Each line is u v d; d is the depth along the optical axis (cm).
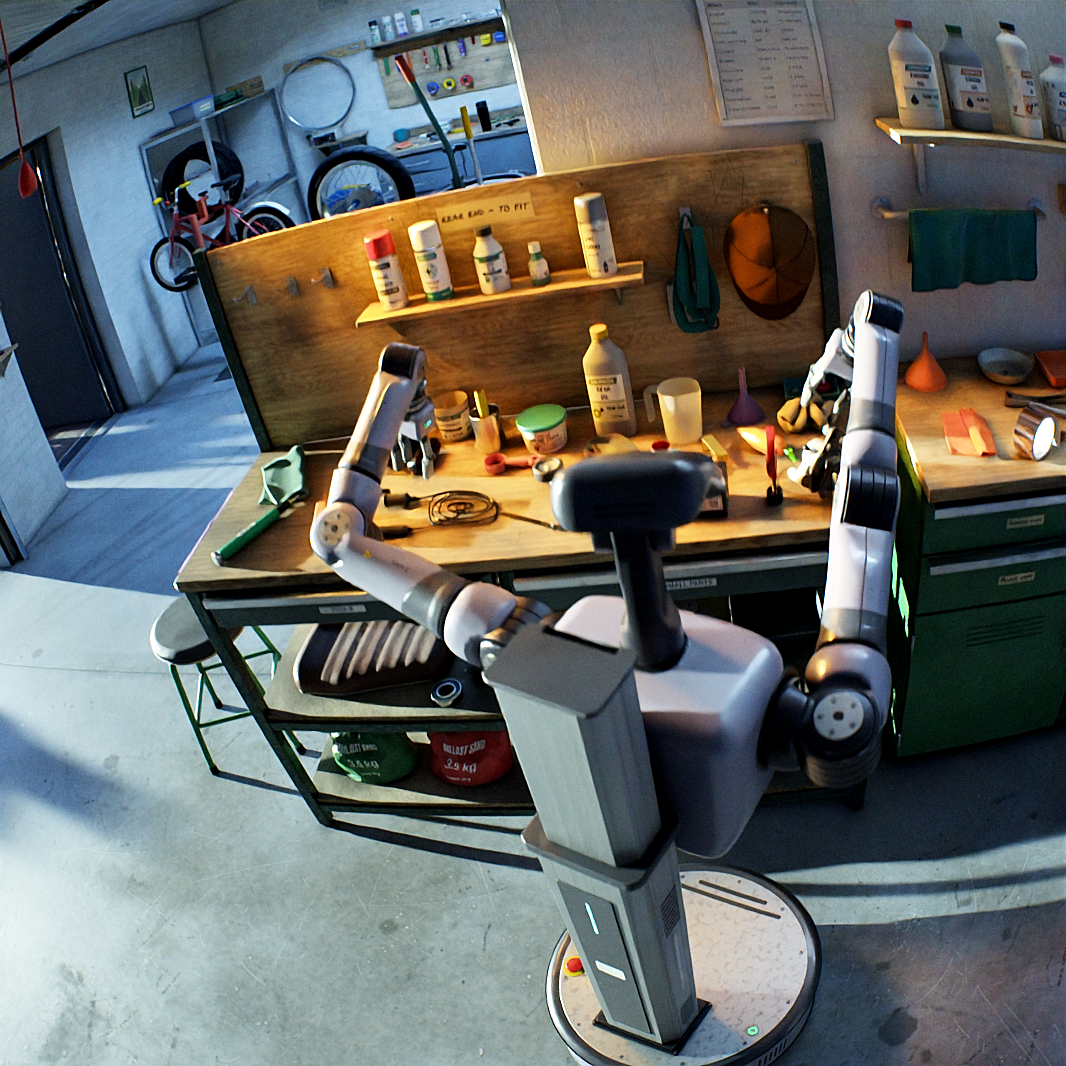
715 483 87.4
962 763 187.3
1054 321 166.9
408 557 123.2
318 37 563.6
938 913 153.8
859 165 157.1
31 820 225.0
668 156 162.8
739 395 174.0
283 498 185.0
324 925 187.3
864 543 103.5
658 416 184.0
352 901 193.0
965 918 149.5
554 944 174.5
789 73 147.8
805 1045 136.0
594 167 163.1
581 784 83.3
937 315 172.5
